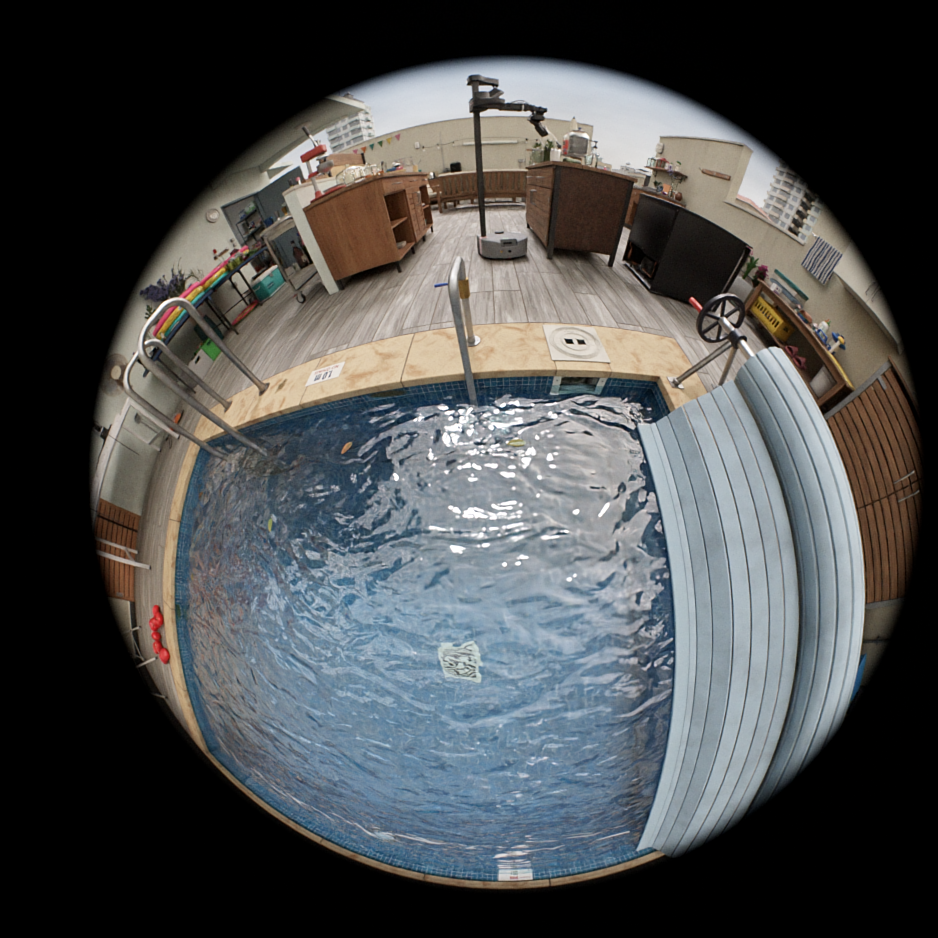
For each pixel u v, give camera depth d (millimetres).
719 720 293
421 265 1281
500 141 2019
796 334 839
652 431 806
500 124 1535
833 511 210
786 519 360
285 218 522
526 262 1233
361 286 1222
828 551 206
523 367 806
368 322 984
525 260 1251
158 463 736
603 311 981
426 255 1383
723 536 521
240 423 780
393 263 1371
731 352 585
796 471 329
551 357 822
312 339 986
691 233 650
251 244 1612
